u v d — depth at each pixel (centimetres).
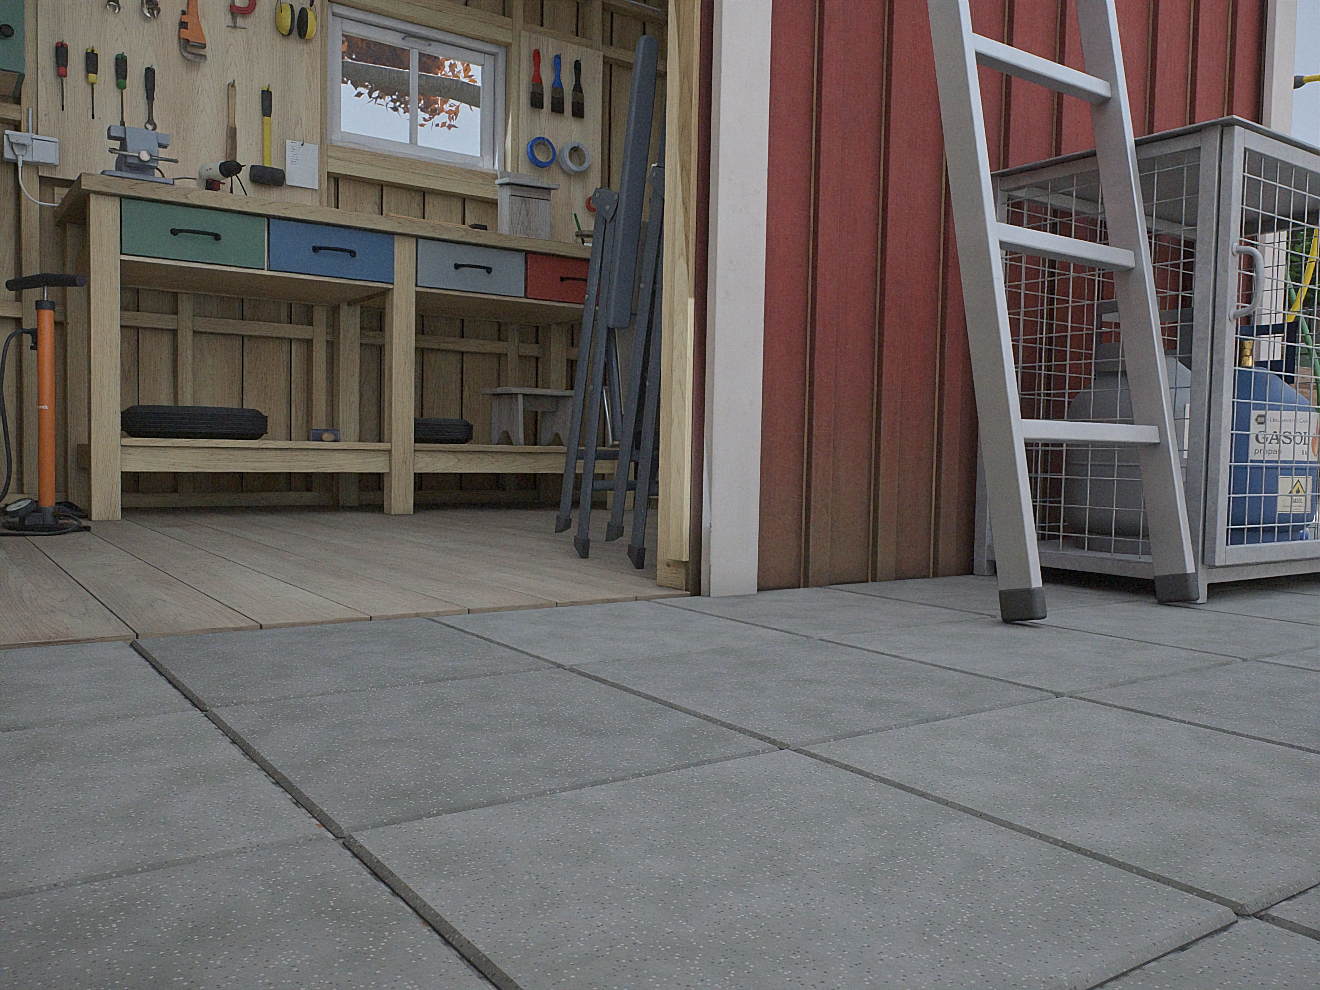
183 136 345.0
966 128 150.6
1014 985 46.5
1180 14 240.3
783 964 47.9
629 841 62.5
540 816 66.4
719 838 63.3
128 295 345.7
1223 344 165.8
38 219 324.3
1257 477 204.3
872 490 191.2
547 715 91.5
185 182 346.0
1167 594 167.0
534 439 435.2
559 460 368.2
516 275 351.6
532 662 113.1
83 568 183.2
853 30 183.6
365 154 380.5
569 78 424.2
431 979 45.9
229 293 349.7
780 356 177.9
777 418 178.2
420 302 362.2
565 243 358.2
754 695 100.4
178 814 65.6
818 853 61.2
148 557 201.9
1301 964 49.1
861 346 188.5
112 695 95.0
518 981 45.9
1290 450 203.8
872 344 190.0
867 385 189.8
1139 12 231.3
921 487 199.2
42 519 255.6
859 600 165.9
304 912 52.2
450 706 93.9
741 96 164.7
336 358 373.2
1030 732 89.1
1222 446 166.4
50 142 321.1
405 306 331.6
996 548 147.2
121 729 84.3
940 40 154.2
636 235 203.0
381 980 45.8
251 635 125.2
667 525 174.3
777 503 179.2
